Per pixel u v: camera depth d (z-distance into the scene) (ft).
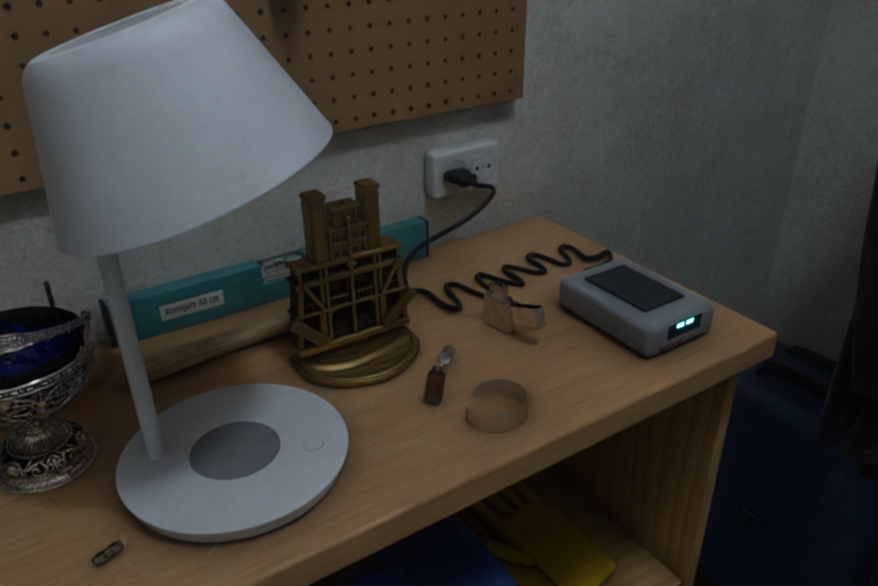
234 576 1.792
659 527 3.430
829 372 4.604
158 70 1.411
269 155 1.505
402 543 2.815
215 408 2.270
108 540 1.894
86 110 1.410
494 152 3.311
